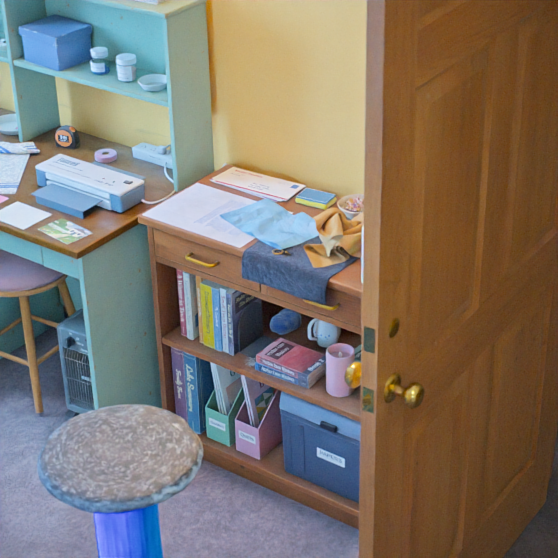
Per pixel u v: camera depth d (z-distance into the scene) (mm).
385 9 2107
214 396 3829
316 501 3661
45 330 4533
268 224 3457
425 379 2682
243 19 3583
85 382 4122
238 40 3626
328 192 3670
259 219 3470
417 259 2492
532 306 3134
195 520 3655
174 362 3799
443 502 2978
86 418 2446
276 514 3670
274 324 3717
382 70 2159
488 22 2454
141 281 3744
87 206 3616
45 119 4124
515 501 3432
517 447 3321
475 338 2856
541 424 3434
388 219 2330
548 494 3718
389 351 2493
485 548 3329
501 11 2490
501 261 2880
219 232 3443
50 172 3737
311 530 3608
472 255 2717
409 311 2538
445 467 2926
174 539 3589
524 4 2573
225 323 3617
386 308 2428
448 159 2477
